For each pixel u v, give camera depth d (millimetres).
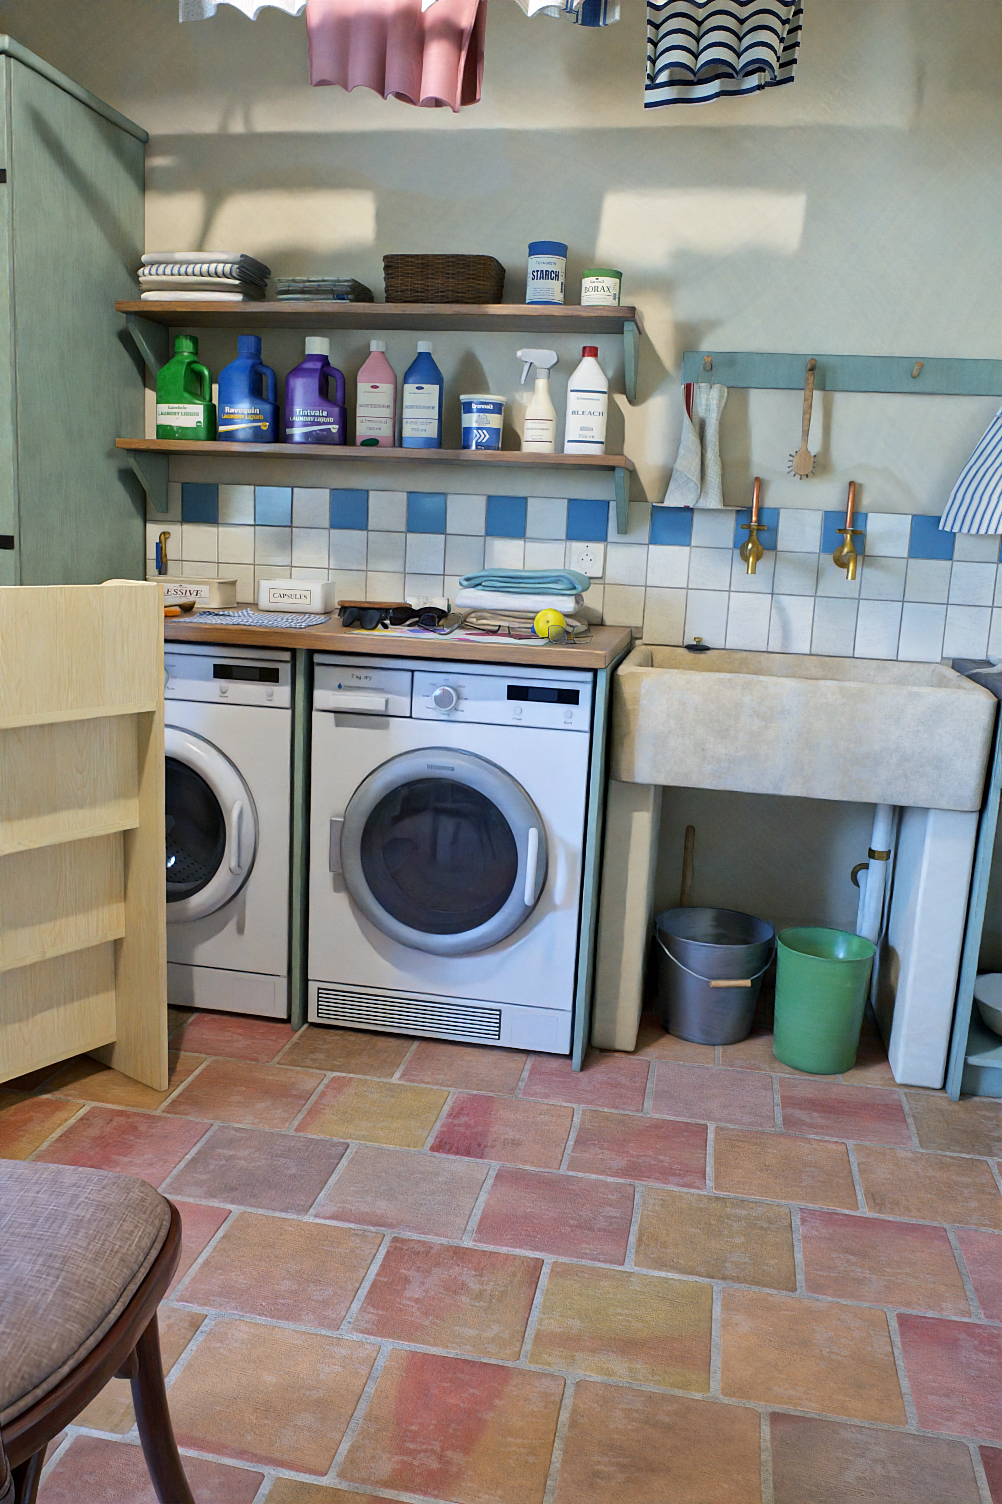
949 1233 1971
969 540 2739
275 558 3062
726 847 2987
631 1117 2321
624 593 2911
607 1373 1603
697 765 2414
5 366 2481
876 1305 1774
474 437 2749
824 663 2811
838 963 2479
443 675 2442
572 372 2847
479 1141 2202
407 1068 2485
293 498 3023
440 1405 1529
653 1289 1789
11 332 2472
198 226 2952
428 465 2953
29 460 2572
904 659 2814
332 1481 1398
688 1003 2654
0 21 2951
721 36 2030
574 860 2465
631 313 2574
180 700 2572
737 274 2737
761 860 2976
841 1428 1518
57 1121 2194
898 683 2785
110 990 2363
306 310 2706
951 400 2700
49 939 2188
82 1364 952
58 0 2914
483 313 2633
